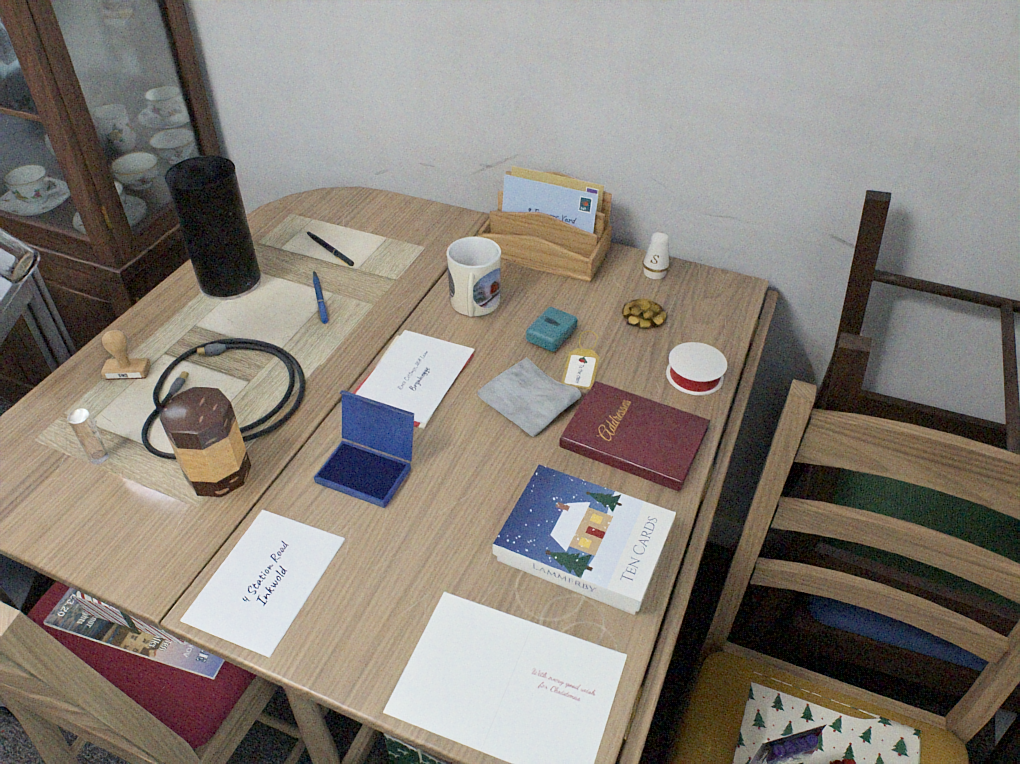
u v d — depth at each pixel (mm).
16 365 1908
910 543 962
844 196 1205
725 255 1354
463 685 808
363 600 879
